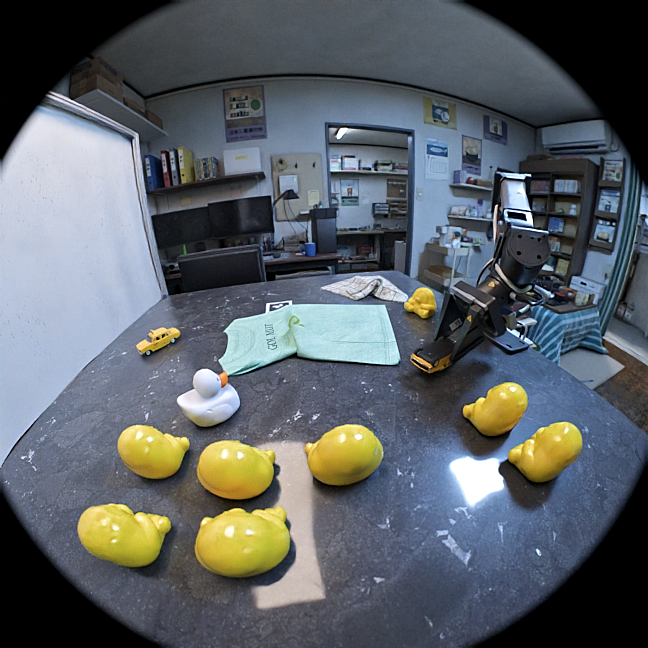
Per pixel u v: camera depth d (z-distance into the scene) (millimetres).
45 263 327
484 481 198
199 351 484
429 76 1366
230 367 424
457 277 2189
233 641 89
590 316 1312
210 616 105
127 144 578
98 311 499
